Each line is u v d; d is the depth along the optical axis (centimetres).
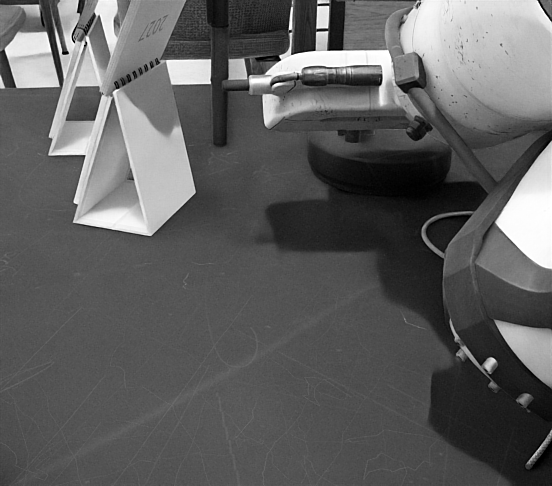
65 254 60.5
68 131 79.8
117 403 46.5
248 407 46.5
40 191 69.3
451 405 46.9
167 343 51.5
